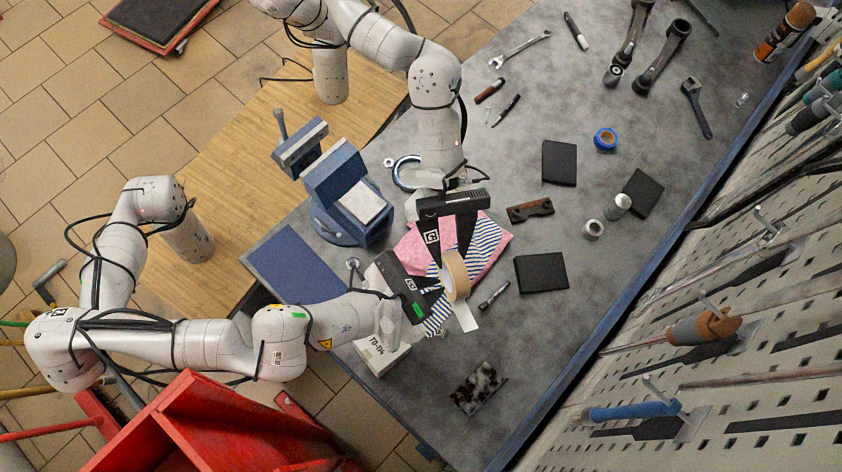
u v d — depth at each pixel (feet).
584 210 4.202
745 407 1.371
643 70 4.821
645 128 4.566
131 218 3.216
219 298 4.216
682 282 2.414
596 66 4.785
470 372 3.646
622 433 2.009
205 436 1.513
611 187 4.306
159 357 2.257
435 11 8.678
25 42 7.819
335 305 2.557
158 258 4.296
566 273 3.949
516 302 3.865
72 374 2.283
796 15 4.466
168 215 3.441
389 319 2.596
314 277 3.798
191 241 3.946
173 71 7.810
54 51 7.793
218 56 7.980
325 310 2.485
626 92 4.701
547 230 4.107
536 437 3.456
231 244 4.397
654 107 4.665
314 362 6.381
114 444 1.322
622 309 3.704
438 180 2.814
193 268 4.290
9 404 5.844
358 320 2.597
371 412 6.217
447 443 3.455
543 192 4.232
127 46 7.926
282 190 4.624
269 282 3.756
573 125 4.508
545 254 3.984
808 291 1.205
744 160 4.240
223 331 2.290
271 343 2.252
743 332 1.683
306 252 3.865
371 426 6.156
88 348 2.219
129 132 7.355
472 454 3.441
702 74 4.875
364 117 4.980
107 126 7.363
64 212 6.817
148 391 6.072
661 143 4.520
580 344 3.785
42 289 6.313
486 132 4.403
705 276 2.232
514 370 3.676
